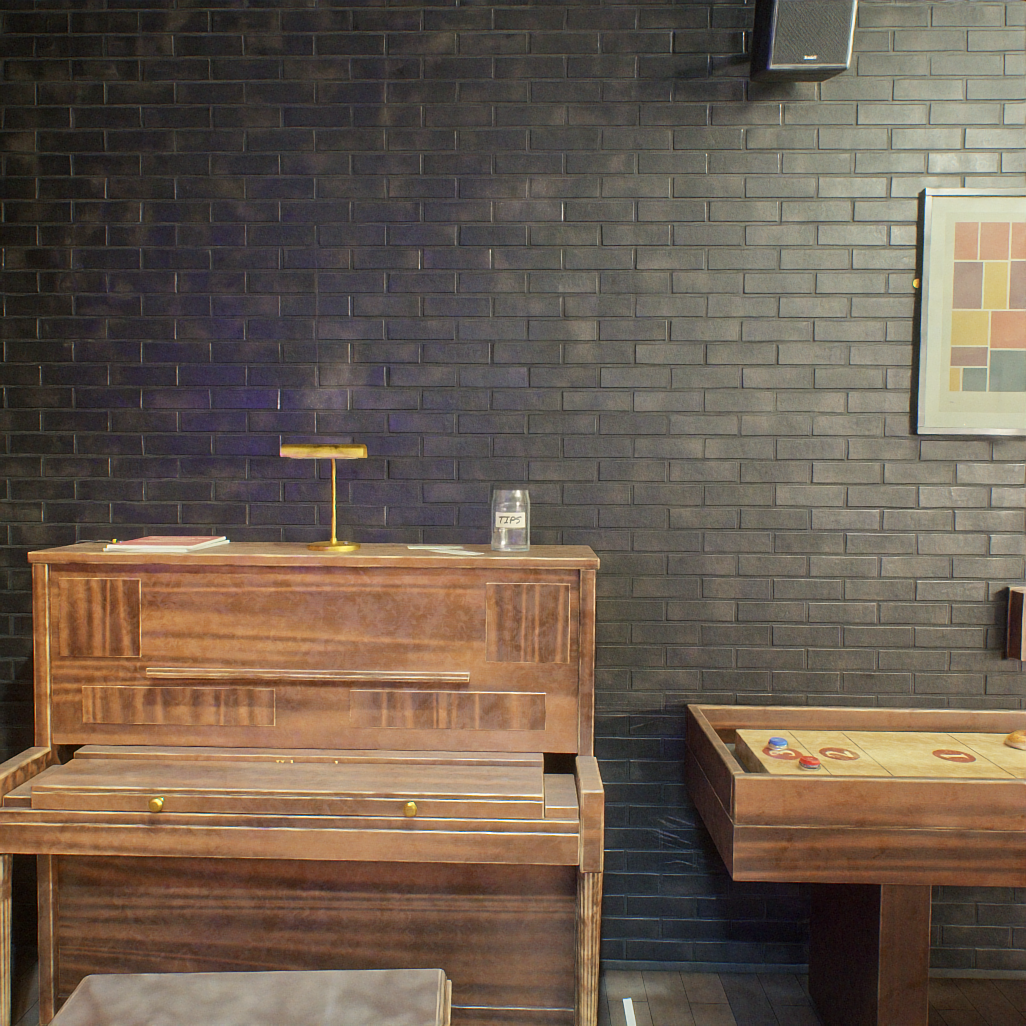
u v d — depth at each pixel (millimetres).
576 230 2492
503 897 2237
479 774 2080
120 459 2560
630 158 2479
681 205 2481
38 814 1986
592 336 2503
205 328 2536
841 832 1916
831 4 2150
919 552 2502
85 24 2509
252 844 1974
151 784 1998
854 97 2454
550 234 2495
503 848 1957
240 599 2210
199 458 2554
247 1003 1607
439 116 2490
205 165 2516
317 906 2253
